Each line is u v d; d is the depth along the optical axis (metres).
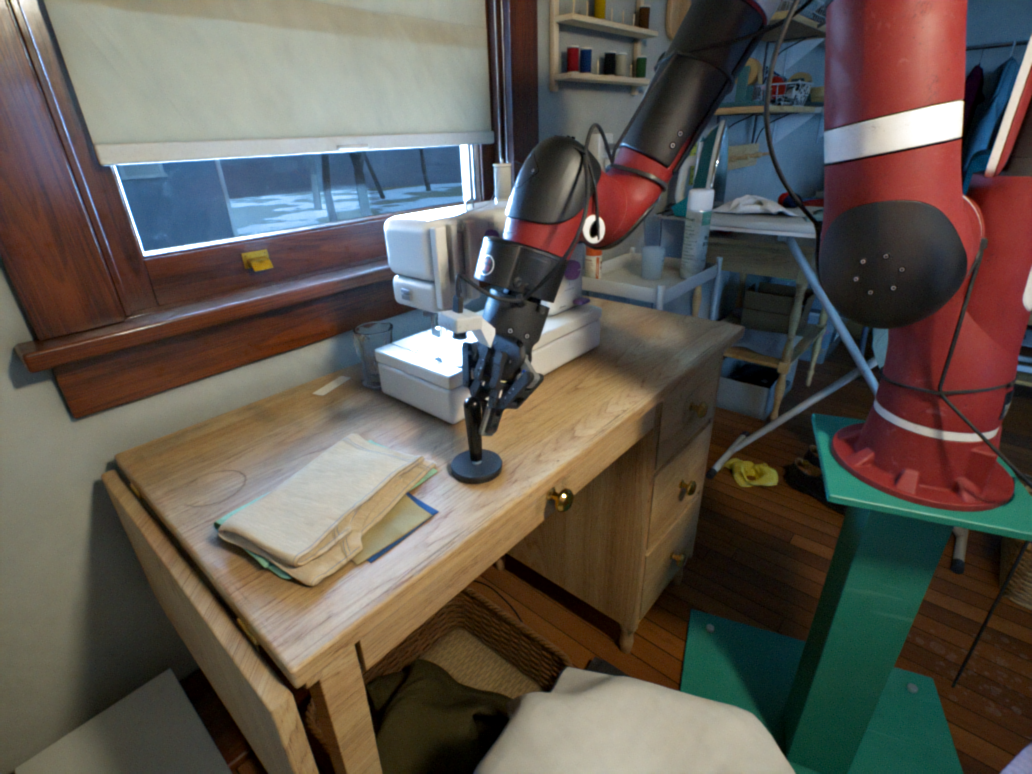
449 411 0.758
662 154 0.640
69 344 0.649
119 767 0.723
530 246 0.575
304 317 0.920
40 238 0.634
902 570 0.771
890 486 0.692
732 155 2.075
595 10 1.254
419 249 0.710
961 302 0.623
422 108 1.022
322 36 0.847
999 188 0.570
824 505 1.714
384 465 0.640
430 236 0.689
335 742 0.547
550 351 0.902
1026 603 1.327
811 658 0.948
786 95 2.015
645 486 1.020
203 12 0.721
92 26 0.641
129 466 0.709
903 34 0.433
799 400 2.366
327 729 0.551
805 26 1.773
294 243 0.921
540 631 1.321
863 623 0.833
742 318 2.397
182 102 0.730
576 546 1.223
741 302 2.560
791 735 1.009
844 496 0.692
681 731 0.635
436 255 0.694
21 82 0.588
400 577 0.512
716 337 1.061
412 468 0.657
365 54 0.908
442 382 0.744
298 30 0.817
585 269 1.446
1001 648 1.233
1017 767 0.064
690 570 1.484
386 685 1.122
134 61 0.680
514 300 0.569
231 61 0.761
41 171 0.619
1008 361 0.624
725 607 1.366
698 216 1.413
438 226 0.687
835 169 0.504
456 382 0.744
